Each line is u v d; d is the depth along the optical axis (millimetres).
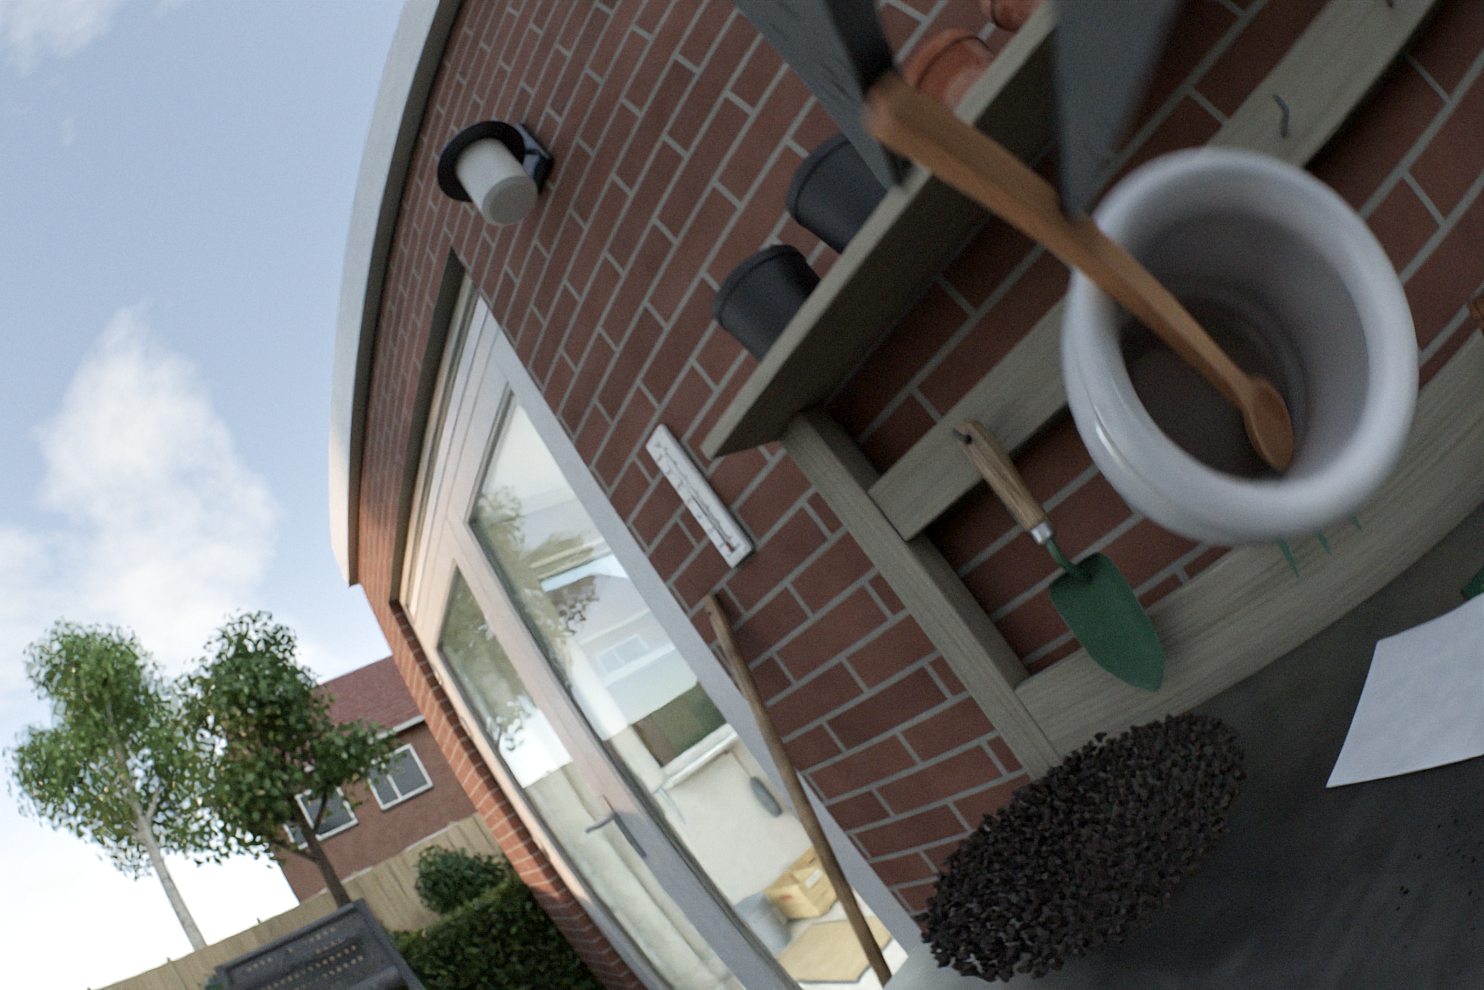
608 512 1206
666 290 867
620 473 1052
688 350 870
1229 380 129
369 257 1546
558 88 907
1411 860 130
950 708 733
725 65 686
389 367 1757
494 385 1399
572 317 1033
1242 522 104
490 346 1370
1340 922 144
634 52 775
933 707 750
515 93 991
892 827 851
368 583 2756
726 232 768
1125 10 55
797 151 663
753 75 665
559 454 1274
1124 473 135
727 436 632
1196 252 146
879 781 845
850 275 490
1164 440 115
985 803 728
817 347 575
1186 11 335
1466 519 247
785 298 585
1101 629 498
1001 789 707
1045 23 314
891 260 507
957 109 384
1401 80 210
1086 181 92
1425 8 131
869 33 94
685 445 926
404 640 2514
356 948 1381
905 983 389
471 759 2355
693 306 841
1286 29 275
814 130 640
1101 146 82
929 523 636
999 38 467
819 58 94
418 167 1339
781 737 961
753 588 911
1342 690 284
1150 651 465
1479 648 168
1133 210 115
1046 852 329
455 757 2530
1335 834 195
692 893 1472
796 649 886
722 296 612
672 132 776
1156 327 122
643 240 870
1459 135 185
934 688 743
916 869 840
